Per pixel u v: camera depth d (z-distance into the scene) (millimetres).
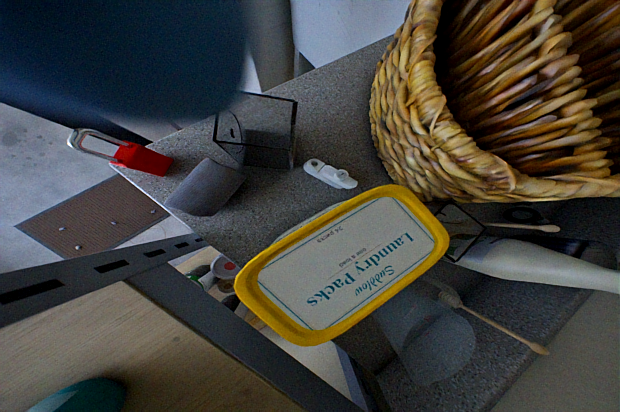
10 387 108
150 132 968
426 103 146
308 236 113
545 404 154
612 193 110
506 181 131
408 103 162
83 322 116
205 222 207
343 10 403
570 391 153
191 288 157
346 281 117
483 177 143
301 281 111
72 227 875
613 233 232
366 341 238
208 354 129
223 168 165
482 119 166
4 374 107
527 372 176
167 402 123
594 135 112
